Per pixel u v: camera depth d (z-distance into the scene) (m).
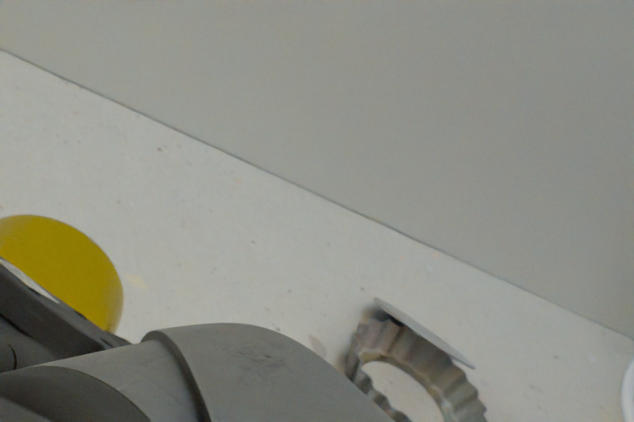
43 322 0.416
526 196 0.996
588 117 0.963
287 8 0.871
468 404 0.831
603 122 0.968
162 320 0.730
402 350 0.847
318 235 0.916
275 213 0.903
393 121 0.937
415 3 0.885
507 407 0.886
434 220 0.995
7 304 0.419
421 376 0.848
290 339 0.261
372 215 0.982
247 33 0.876
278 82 0.902
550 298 1.062
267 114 0.916
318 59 0.897
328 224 0.937
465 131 0.952
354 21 0.885
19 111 0.809
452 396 0.840
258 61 0.890
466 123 0.948
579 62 0.934
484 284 1.015
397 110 0.932
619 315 1.086
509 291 1.032
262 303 0.805
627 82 0.951
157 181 0.842
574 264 1.045
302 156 0.941
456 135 0.953
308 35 0.885
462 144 0.958
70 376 0.220
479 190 0.986
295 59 0.894
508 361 0.939
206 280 0.787
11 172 0.753
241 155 0.932
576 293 1.063
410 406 0.814
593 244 1.036
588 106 0.958
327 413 0.233
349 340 0.832
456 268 1.007
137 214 0.798
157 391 0.224
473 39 0.908
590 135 0.973
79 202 0.771
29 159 0.774
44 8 0.841
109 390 0.218
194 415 0.223
